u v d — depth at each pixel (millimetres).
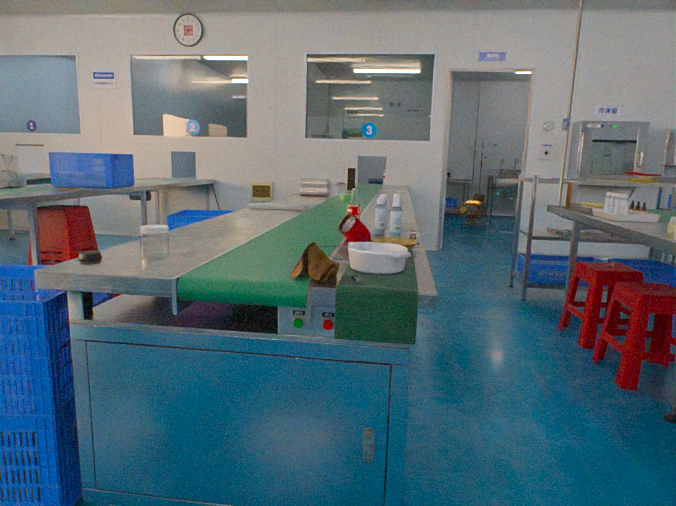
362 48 5582
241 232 1796
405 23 5475
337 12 5535
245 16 5687
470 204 7968
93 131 6180
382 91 9989
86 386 1216
